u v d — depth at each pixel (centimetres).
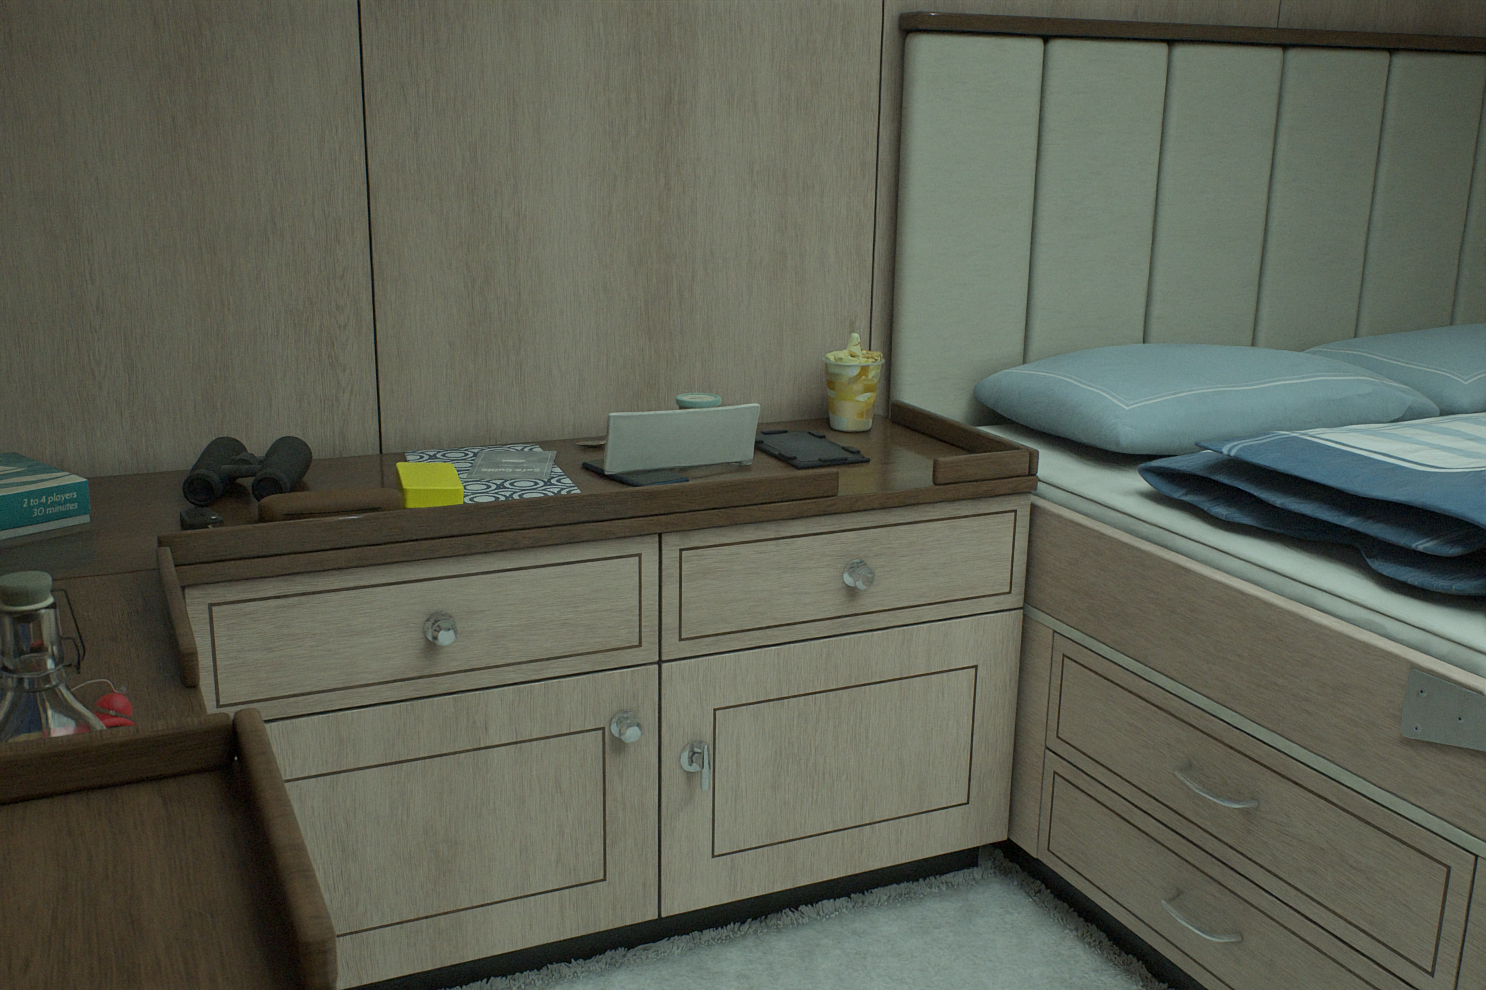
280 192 186.6
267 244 187.5
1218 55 235.9
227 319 187.7
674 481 185.0
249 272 187.4
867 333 227.4
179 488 180.5
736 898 191.4
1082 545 187.7
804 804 192.3
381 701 164.4
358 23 186.0
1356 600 153.1
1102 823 189.4
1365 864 149.9
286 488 172.4
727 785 186.5
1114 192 234.0
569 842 178.9
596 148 202.4
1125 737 183.4
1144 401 201.2
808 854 194.6
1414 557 154.3
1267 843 162.4
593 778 178.1
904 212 220.3
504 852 175.5
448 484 171.8
